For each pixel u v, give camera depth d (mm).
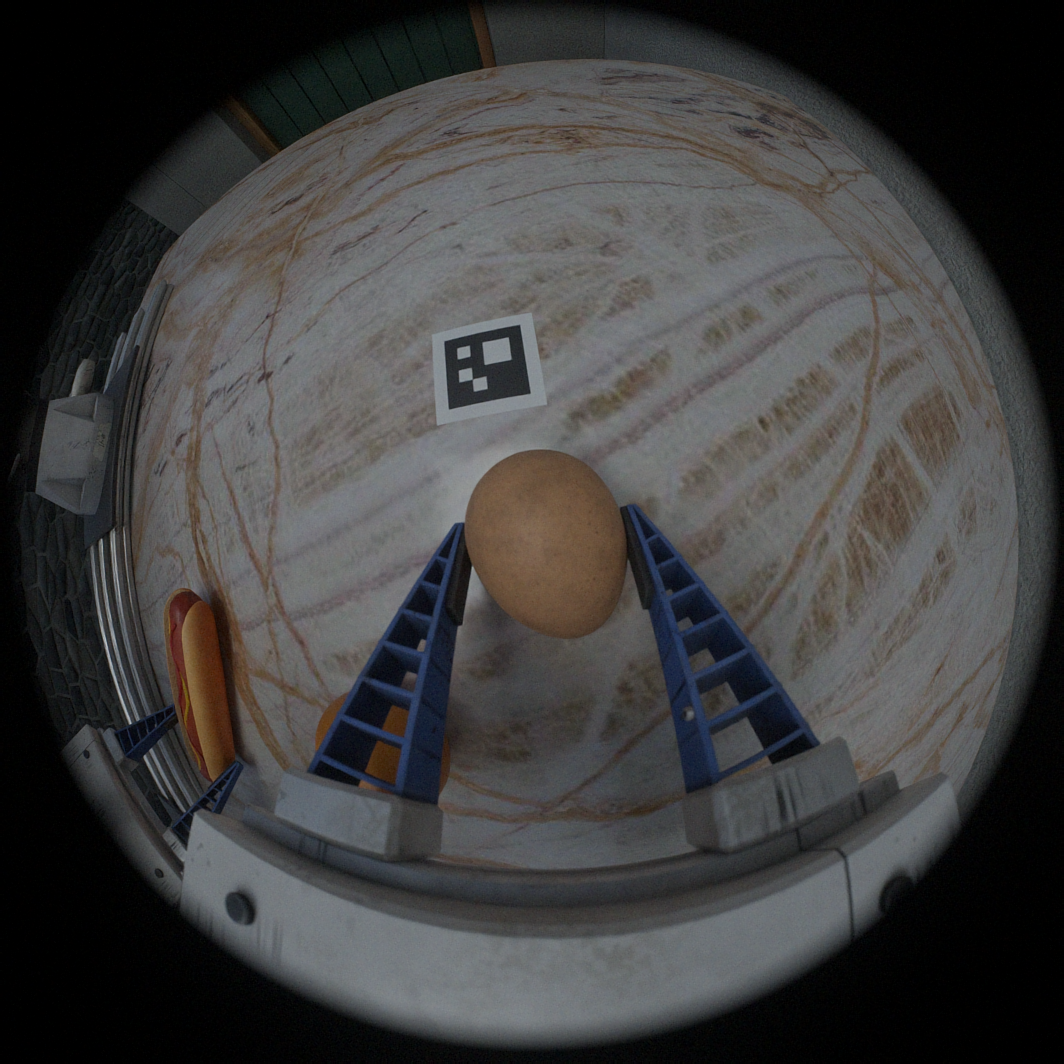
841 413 104
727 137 106
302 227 136
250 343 136
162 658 147
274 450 130
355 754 54
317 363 129
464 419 120
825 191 98
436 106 131
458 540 94
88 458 109
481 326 120
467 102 128
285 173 148
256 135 334
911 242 86
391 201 128
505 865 116
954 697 84
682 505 112
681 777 109
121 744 68
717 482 110
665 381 113
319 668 126
